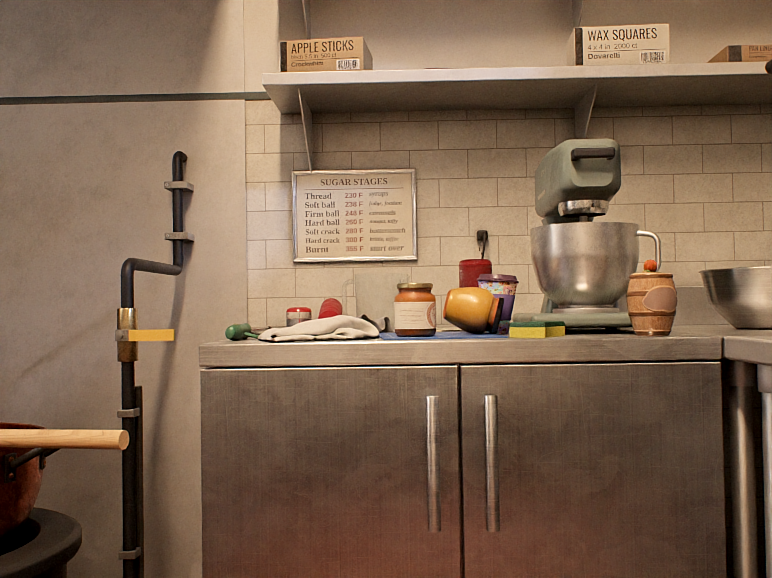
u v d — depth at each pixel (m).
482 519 1.339
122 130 2.072
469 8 2.065
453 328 1.898
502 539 1.338
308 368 1.351
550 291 1.570
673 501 1.333
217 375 1.354
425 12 2.067
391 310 2.050
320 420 1.349
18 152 2.076
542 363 1.370
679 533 1.332
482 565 1.337
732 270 1.581
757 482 2.021
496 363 1.389
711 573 1.329
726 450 2.025
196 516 2.044
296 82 1.797
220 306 2.056
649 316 1.364
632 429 1.338
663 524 1.333
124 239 2.065
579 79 1.793
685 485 1.334
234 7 2.073
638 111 2.049
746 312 1.590
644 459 1.336
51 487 2.054
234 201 2.061
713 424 1.335
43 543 1.496
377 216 2.053
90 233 2.067
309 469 1.347
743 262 2.035
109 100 2.074
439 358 1.347
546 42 2.058
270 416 1.351
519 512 1.338
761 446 2.023
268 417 1.351
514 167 2.052
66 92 2.077
